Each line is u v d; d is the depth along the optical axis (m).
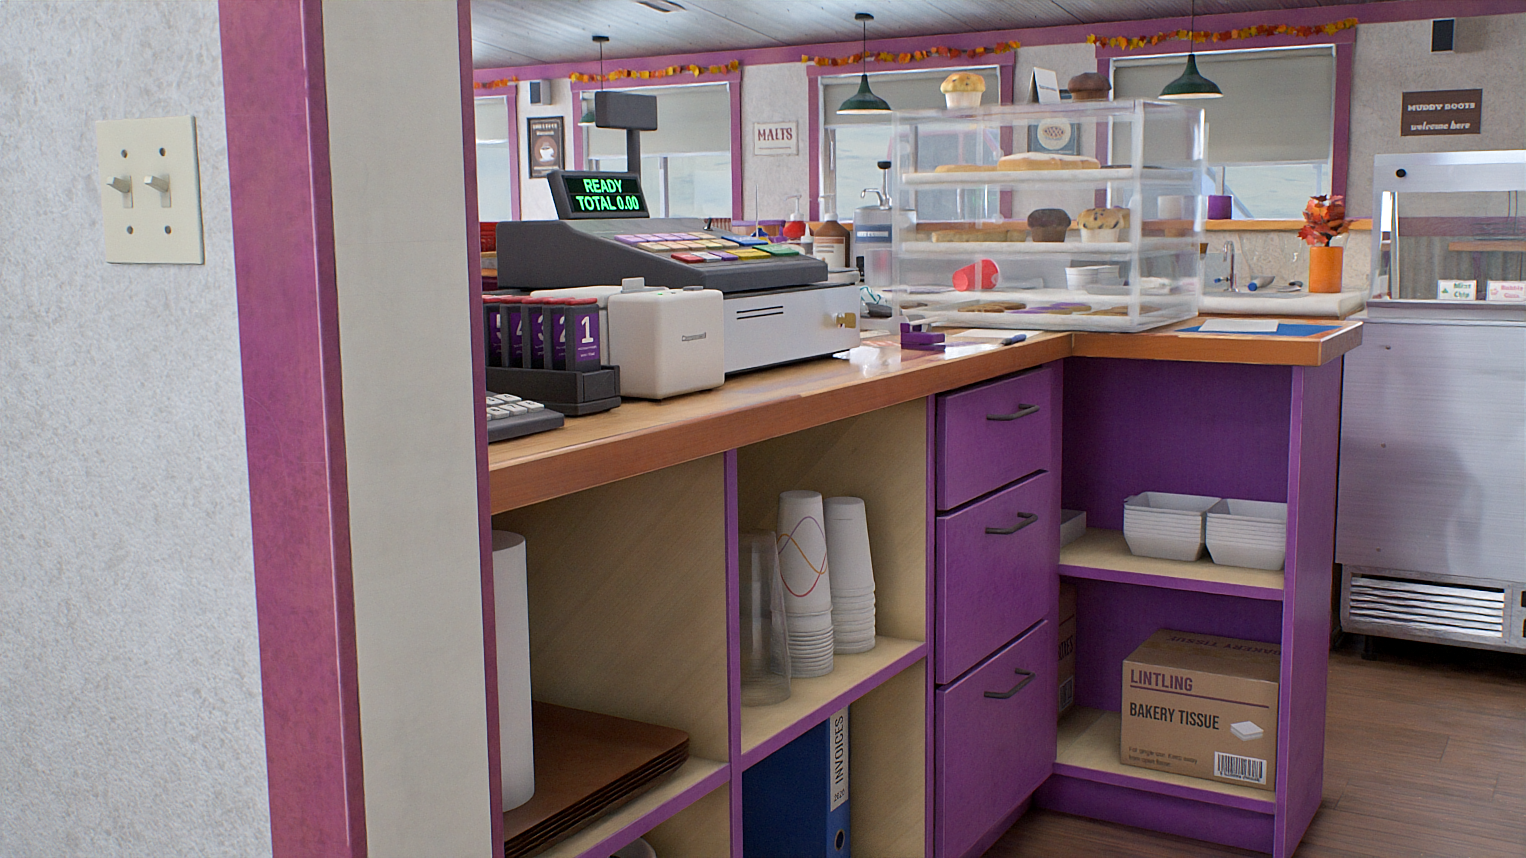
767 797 2.307
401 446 1.149
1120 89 8.976
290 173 1.067
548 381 1.603
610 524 1.803
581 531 1.828
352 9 1.079
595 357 1.634
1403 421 3.590
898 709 2.277
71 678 1.312
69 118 1.213
